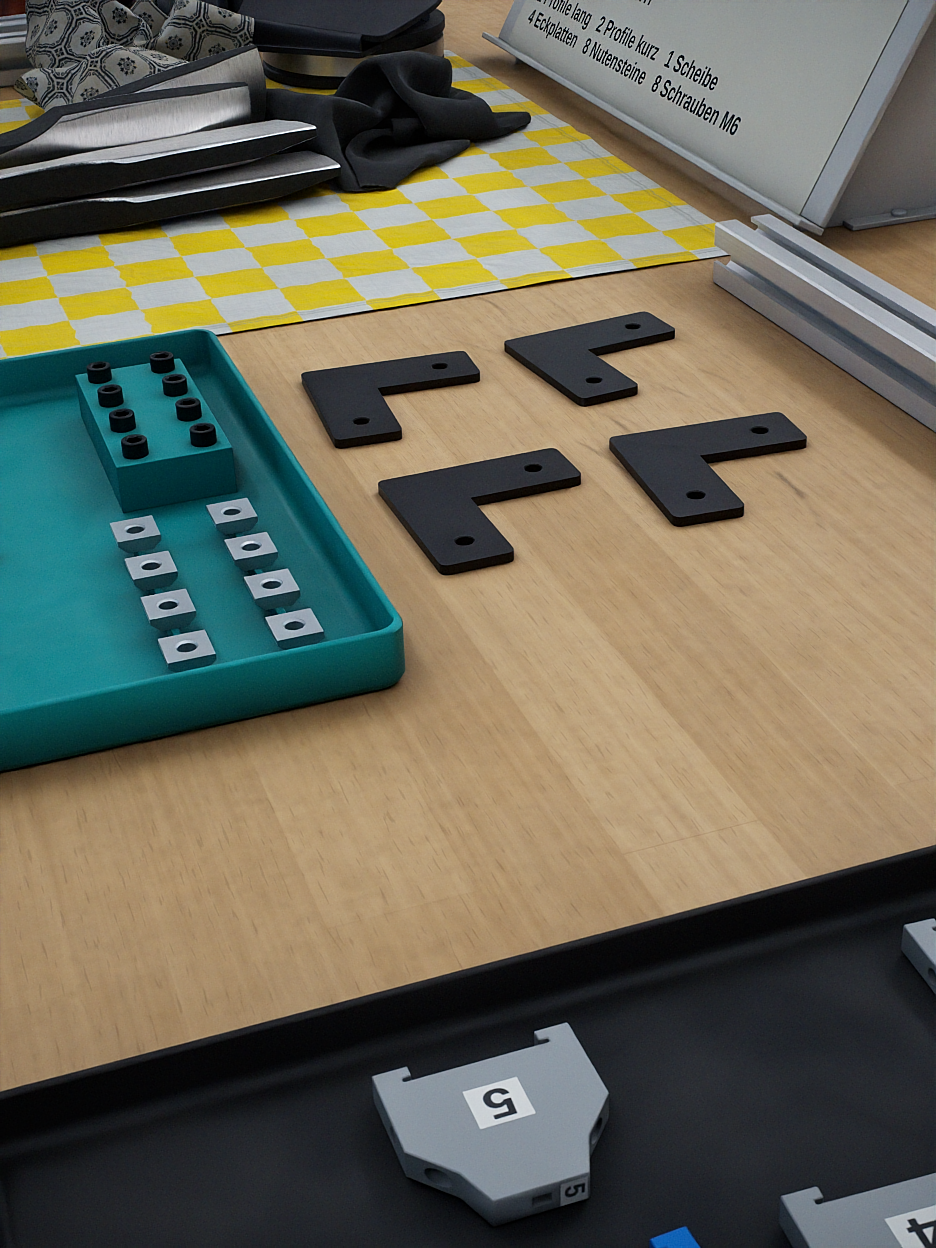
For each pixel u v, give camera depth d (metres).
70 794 0.536
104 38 1.181
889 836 0.504
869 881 0.467
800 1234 0.374
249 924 0.482
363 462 0.723
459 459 0.723
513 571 0.642
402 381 0.782
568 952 0.443
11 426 0.759
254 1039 0.422
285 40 1.205
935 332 0.753
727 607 0.615
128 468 0.678
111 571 0.647
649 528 0.666
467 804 0.524
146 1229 0.391
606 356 0.808
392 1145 0.409
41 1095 0.409
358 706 0.571
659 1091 0.421
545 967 0.443
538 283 0.891
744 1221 0.387
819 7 0.955
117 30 1.197
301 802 0.528
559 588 0.631
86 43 1.169
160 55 1.138
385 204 1.005
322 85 1.220
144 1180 0.403
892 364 0.763
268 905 0.488
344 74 1.215
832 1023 0.438
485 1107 0.406
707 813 0.516
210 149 0.985
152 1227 0.391
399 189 1.027
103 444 0.702
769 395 0.765
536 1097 0.408
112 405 0.724
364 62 1.085
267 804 0.528
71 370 0.783
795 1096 0.418
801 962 0.457
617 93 1.120
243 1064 0.425
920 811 0.514
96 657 0.596
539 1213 0.391
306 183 1.002
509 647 0.598
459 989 0.436
